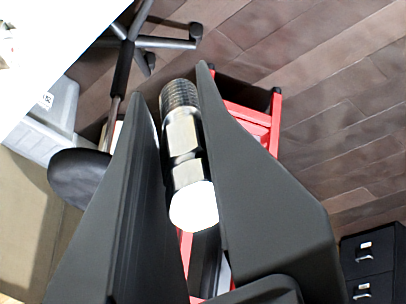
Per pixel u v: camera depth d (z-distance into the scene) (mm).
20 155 2494
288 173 119
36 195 2505
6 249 2353
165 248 157
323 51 1886
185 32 1942
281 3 1738
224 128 139
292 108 2200
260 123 2048
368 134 2246
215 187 126
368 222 2934
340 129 2256
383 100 2041
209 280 2321
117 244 126
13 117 809
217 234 2429
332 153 2421
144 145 161
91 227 134
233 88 2164
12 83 730
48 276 2456
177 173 155
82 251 129
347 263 3030
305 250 102
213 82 157
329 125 2248
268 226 110
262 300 100
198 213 158
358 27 1752
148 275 139
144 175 155
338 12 1717
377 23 1717
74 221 2604
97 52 2124
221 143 135
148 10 1733
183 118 166
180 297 159
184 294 163
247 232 111
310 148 2421
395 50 1801
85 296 117
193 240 2564
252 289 101
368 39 1788
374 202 2731
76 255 128
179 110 170
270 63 1997
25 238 2424
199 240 2525
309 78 2024
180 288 161
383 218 2863
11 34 633
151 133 172
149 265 141
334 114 2178
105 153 1530
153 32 1972
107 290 117
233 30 1888
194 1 1805
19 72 704
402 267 2808
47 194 2543
